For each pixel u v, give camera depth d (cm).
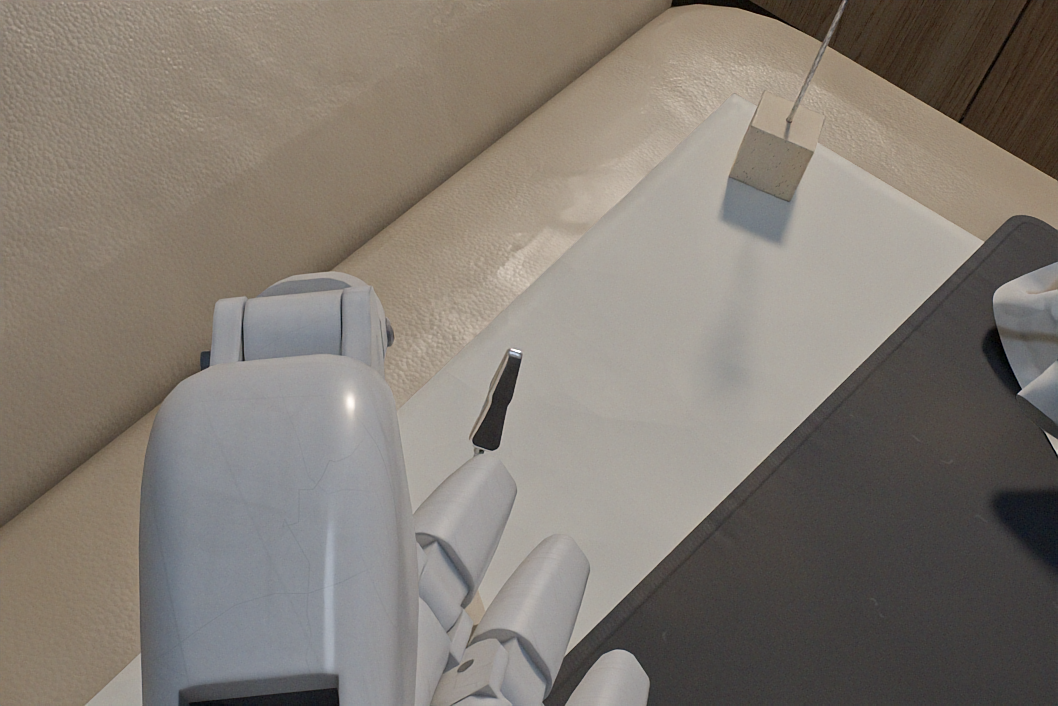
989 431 52.3
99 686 38.2
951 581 47.3
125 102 48.3
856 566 46.7
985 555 48.4
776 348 52.9
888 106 65.2
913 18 170.6
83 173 46.4
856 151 62.2
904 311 56.1
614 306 52.3
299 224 50.4
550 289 52.1
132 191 47.1
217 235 48.3
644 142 59.0
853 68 66.7
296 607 10.6
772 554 46.2
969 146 64.8
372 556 11.0
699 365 51.4
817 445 49.8
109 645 39.0
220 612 10.6
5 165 45.0
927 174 62.4
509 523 44.9
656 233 55.5
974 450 51.5
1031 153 171.0
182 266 47.1
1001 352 55.3
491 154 56.8
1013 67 167.2
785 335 53.5
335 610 10.6
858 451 50.1
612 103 60.4
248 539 10.9
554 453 47.1
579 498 46.2
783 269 55.9
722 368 51.6
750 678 42.9
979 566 48.0
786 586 45.5
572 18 62.4
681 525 46.5
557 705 40.7
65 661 38.4
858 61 176.8
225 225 48.6
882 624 45.4
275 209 50.0
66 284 44.6
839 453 49.8
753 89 63.3
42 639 38.7
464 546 22.7
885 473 49.7
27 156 45.5
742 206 57.8
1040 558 48.9
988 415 52.9
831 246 57.6
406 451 45.7
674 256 54.9
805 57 66.2
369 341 13.6
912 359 53.8
